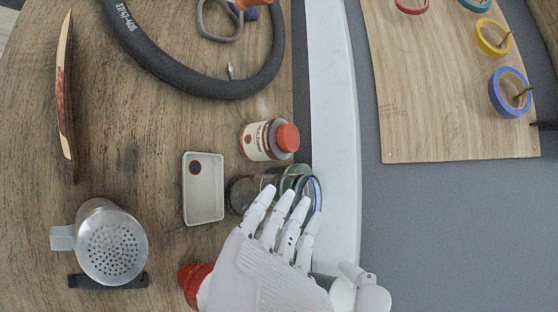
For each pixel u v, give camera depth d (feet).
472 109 1.035
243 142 1.214
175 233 0.859
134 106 0.713
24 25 0.223
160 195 0.814
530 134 0.754
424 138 1.240
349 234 1.390
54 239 0.280
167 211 0.837
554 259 0.537
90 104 0.544
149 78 0.764
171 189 0.864
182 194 0.896
